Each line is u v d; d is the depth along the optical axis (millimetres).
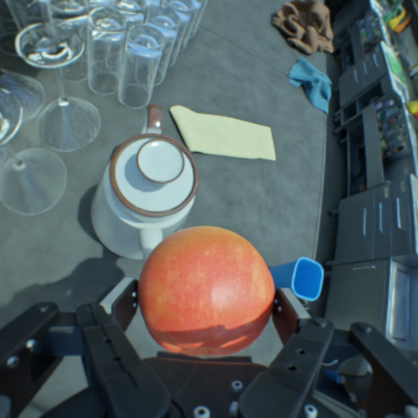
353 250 1409
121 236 287
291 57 717
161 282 110
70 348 80
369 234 1338
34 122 359
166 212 237
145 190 231
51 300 303
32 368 71
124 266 361
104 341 63
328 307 1395
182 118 461
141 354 330
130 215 243
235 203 470
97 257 348
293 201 531
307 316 98
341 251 1502
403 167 1360
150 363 63
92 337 63
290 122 606
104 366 52
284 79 658
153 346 341
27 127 352
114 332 68
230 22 652
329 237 1789
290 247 493
